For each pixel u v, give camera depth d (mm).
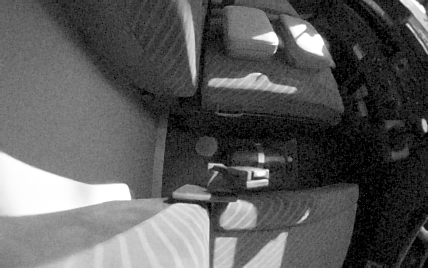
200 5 292
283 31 294
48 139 132
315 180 643
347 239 203
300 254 207
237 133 606
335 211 210
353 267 229
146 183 576
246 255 222
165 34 149
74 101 189
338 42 641
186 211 178
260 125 486
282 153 567
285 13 388
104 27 118
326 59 248
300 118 405
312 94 280
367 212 452
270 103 322
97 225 86
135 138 478
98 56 229
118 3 89
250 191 620
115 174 349
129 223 113
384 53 190
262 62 328
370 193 477
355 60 395
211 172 342
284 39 299
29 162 88
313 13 633
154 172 658
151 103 376
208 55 341
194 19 244
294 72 318
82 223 77
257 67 324
